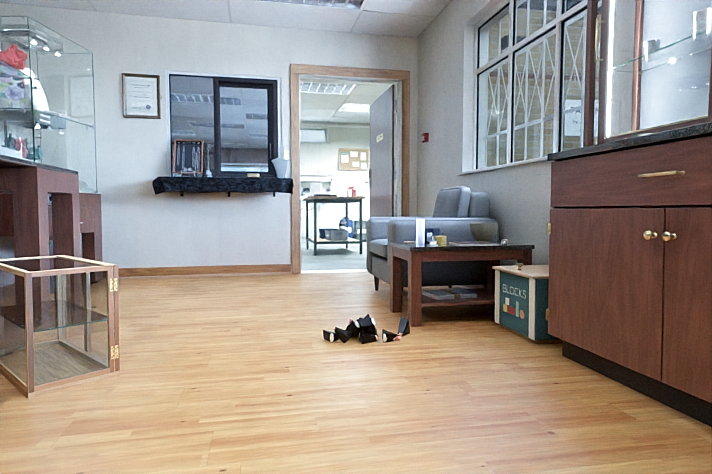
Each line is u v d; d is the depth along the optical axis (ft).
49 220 11.909
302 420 4.801
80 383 5.801
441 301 8.859
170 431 4.586
